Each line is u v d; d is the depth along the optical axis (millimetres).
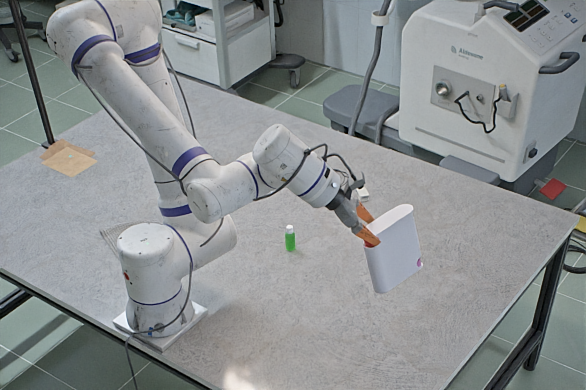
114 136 3187
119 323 2417
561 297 3541
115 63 1918
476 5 3504
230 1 4242
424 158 4026
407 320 2414
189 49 4493
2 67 5208
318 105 4752
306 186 1814
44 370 3330
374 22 3797
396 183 2906
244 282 2556
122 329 2419
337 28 4883
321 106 4743
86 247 2704
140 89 1898
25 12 5787
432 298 2478
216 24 4258
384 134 4137
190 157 1838
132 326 2376
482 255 2613
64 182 2975
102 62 1916
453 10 3476
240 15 4436
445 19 3422
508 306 2458
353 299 2485
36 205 2880
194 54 4493
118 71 1909
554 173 4197
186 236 2273
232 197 1832
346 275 2565
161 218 2804
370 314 2437
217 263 2625
